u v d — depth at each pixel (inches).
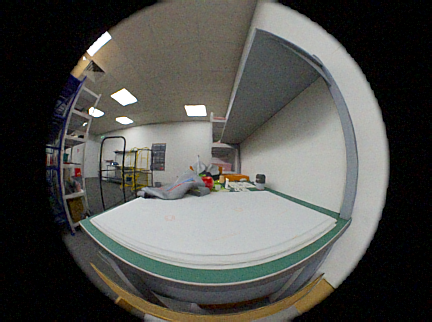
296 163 13.47
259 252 3.48
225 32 20.73
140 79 45.62
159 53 29.20
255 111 18.66
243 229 5.71
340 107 3.71
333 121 5.79
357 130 2.74
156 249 3.22
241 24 14.62
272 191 18.19
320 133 8.23
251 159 35.01
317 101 7.43
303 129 11.39
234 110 19.26
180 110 105.59
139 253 2.77
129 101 67.38
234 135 36.58
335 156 6.17
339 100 3.52
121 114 86.09
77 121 16.05
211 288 2.01
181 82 60.42
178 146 134.61
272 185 20.70
